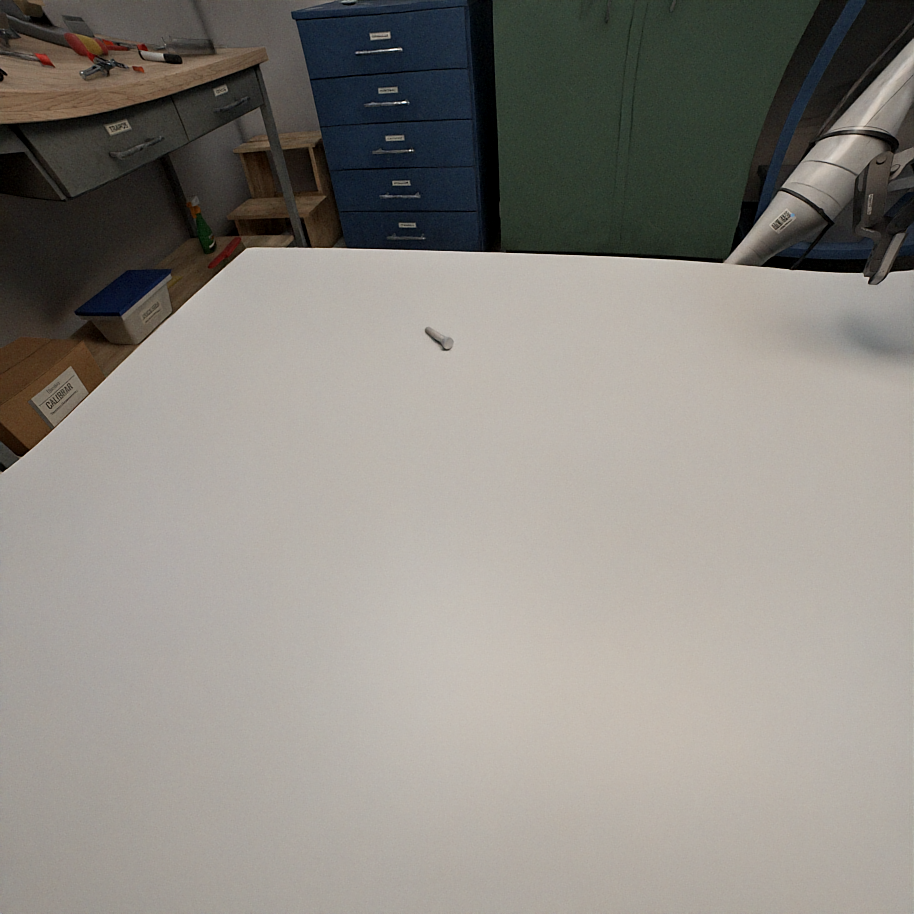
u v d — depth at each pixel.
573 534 0.405
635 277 0.677
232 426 0.531
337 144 2.011
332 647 0.357
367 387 0.559
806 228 0.760
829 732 0.292
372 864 0.266
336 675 0.343
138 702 0.337
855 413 0.472
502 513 0.425
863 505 0.399
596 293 0.656
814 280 0.646
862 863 0.262
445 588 0.382
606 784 0.284
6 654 0.372
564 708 0.316
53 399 1.317
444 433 0.498
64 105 1.123
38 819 0.302
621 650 0.339
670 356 0.553
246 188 2.634
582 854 0.262
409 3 1.636
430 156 1.974
